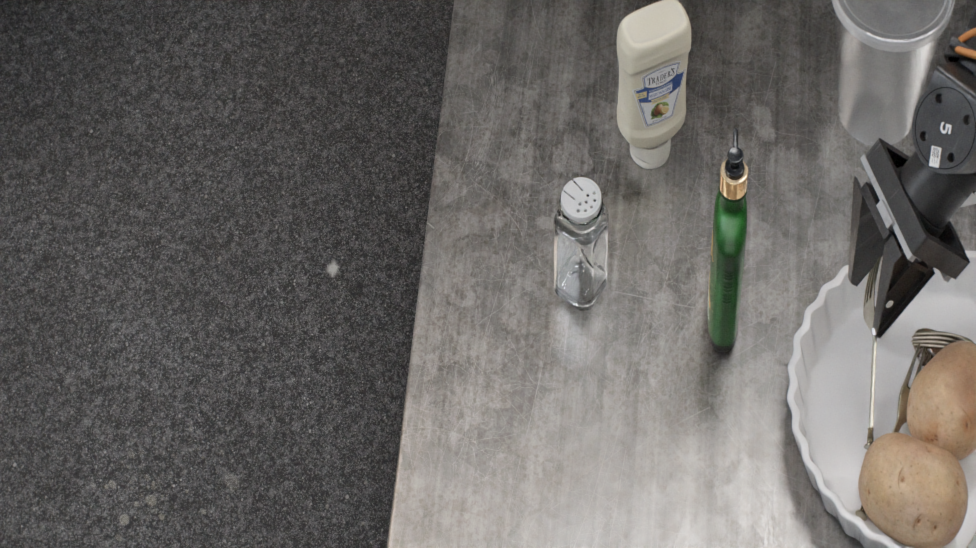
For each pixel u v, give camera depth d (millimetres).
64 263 3096
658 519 1836
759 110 2064
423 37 3295
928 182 1790
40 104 3252
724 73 2089
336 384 2973
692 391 1902
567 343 1933
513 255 1985
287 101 3239
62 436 2945
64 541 2859
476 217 2009
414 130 3201
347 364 2990
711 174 2026
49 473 2915
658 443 1875
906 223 1790
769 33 2114
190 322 3035
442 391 1911
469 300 1961
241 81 3262
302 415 2949
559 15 2135
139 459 2921
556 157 2043
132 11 3343
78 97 3257
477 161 2044
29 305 3060
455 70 2103
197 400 2967
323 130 3207
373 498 2877
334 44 3294
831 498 1794
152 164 3185
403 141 3191
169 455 2923
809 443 1861
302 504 2876
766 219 1997
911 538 1773
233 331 3025
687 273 1968
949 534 1766
